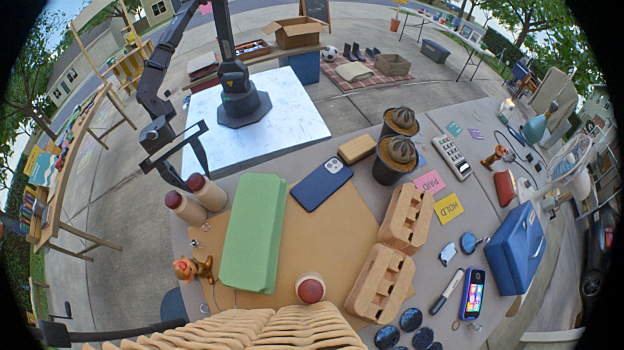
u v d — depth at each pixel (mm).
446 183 429
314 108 598
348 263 350
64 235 947
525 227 253
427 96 1785
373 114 1591
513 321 579
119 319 701
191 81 1272
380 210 402
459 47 3280
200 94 683
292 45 1410
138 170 1370
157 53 211
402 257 293
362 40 2558
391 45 2532
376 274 272
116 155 1497
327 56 1951
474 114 587
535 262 202
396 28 2942
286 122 569
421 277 324
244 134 551
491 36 3736
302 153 479
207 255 358
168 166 285
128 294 831
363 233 379
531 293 636
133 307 788
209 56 1290
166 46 215
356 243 369
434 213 392
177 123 1634
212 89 693
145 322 751
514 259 226
